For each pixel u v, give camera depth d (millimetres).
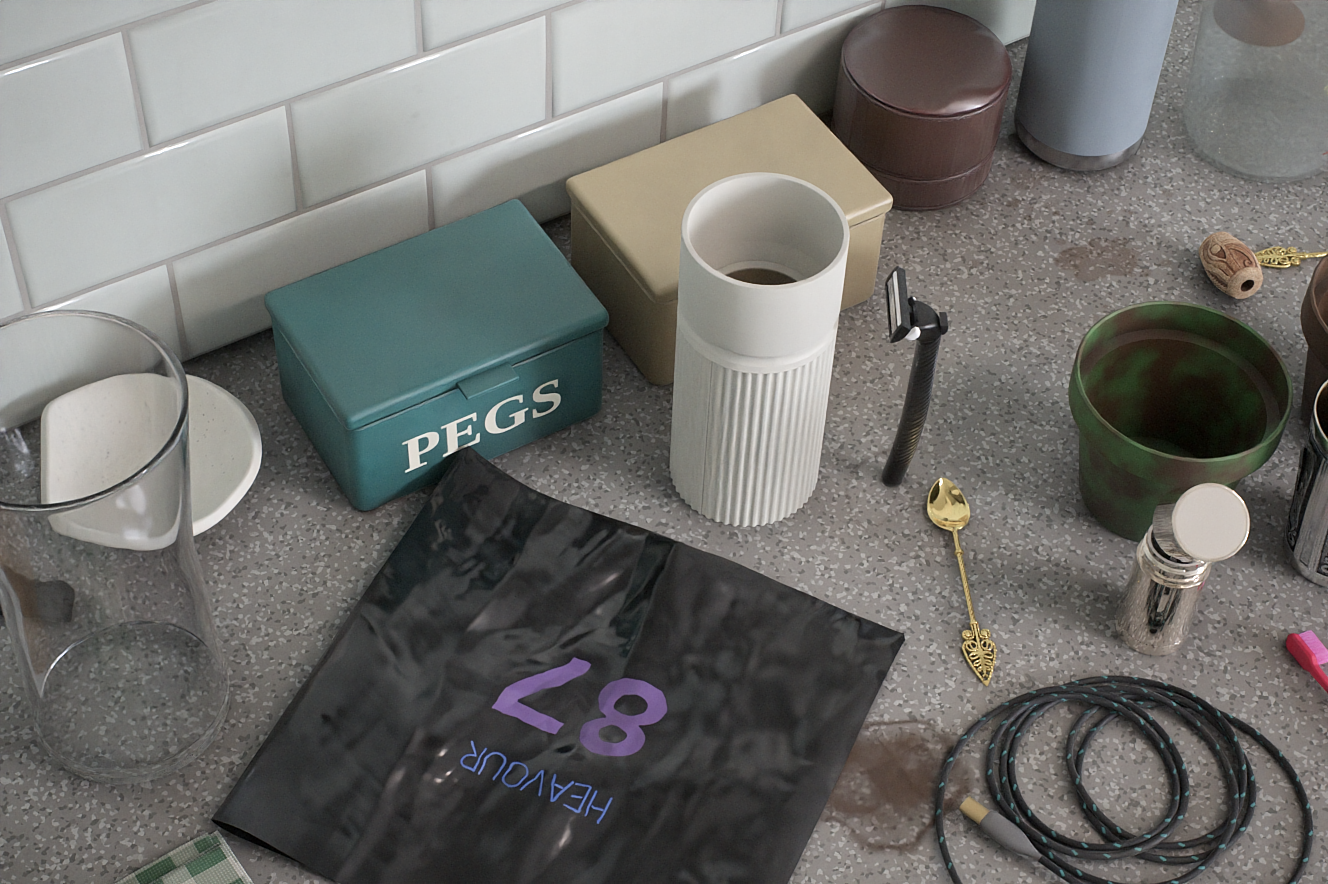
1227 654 1123
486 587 1126
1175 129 1382
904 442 1157
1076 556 1161
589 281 1247
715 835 1037
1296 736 1092
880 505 1179
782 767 1062
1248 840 1053
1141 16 1255
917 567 1153
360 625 1098
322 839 1031
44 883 1018
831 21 1315
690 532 1163
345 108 1155
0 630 1108
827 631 1115
